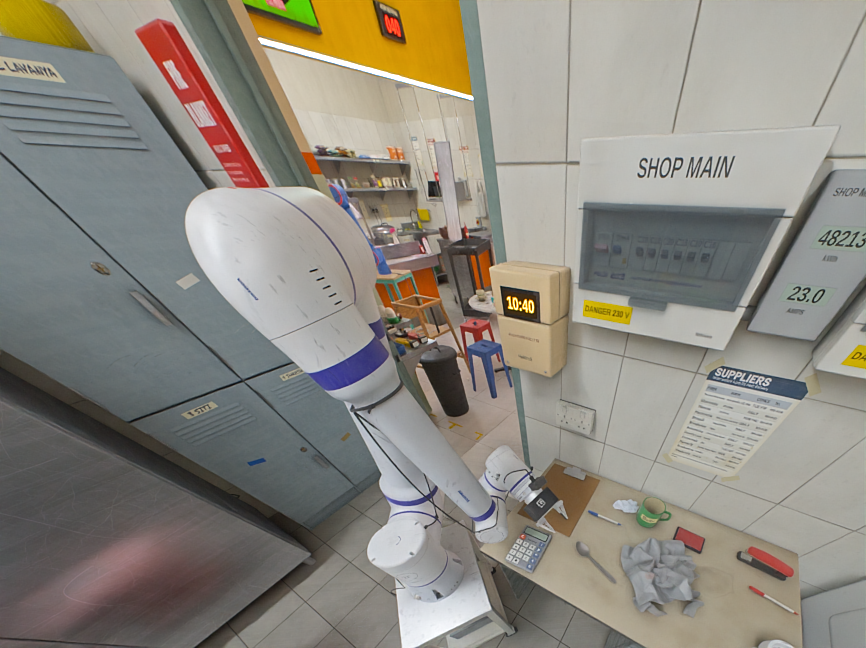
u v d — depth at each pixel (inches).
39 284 29.64
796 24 11.41
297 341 11.04
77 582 32.85
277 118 29.45
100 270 32.12
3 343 29.27
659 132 15.19
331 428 61.25
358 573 60.13
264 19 75.98
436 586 30.92
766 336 19.24
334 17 86.00
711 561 31.13
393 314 67.79
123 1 25.14
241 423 48.03
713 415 25.20
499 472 28.03
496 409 103.48
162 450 50.47
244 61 26.50
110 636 36.98
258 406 49.10
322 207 12.48
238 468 50.14
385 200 185.48
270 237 9.33
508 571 42.65
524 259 23.74
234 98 26.82
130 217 32.44
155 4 23.90
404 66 104.50
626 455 34.81
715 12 12.06
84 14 28.20
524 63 15.84
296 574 59.94
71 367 32.98
